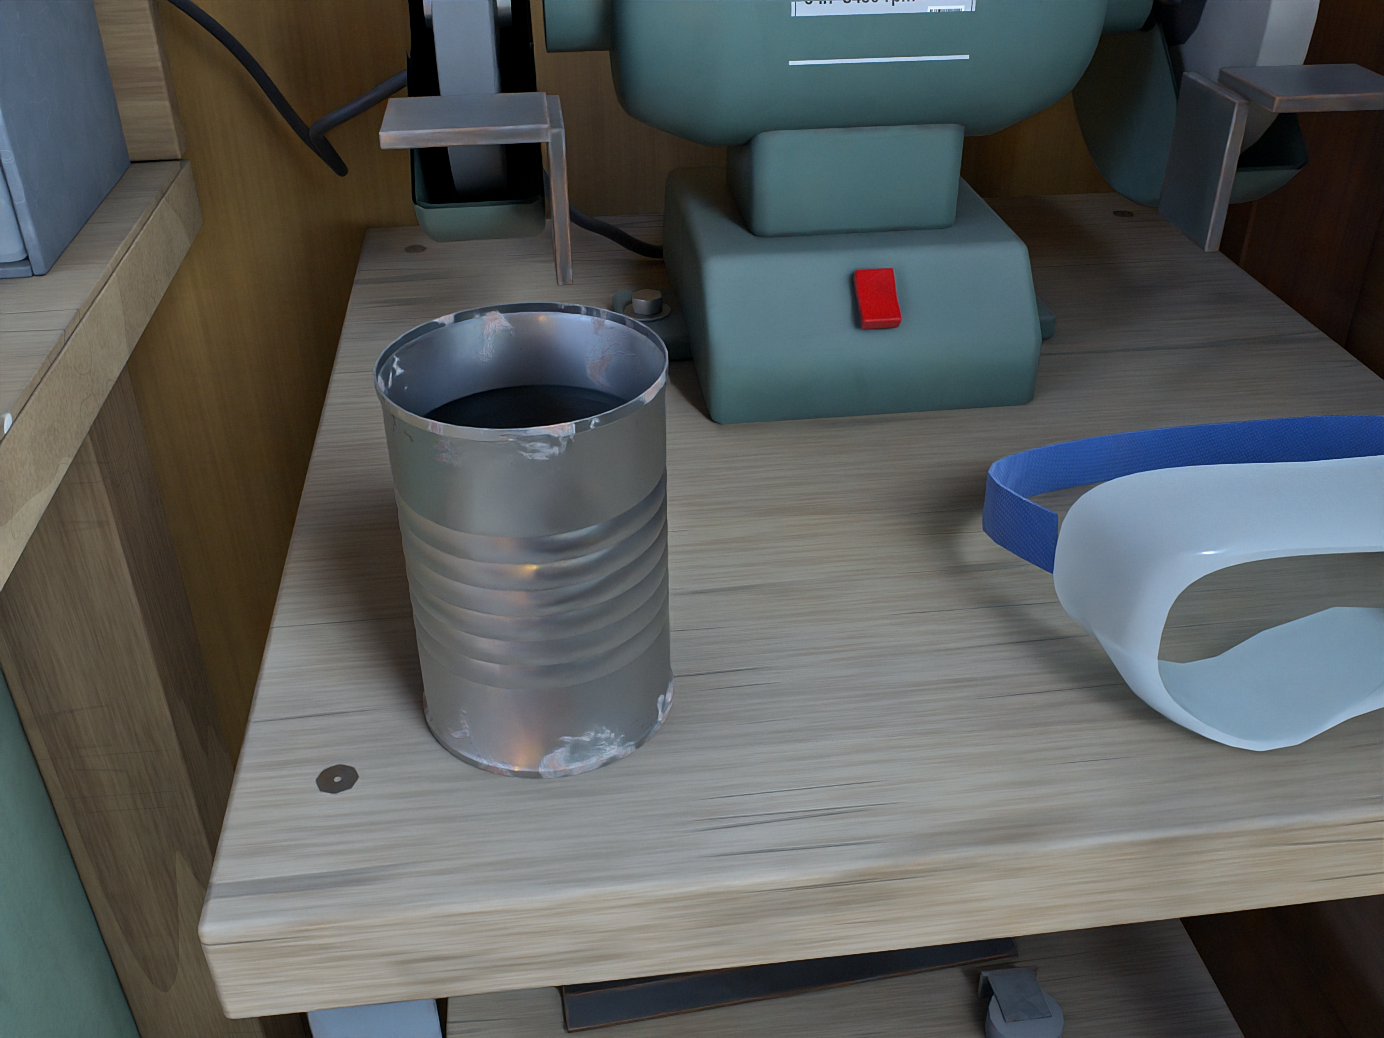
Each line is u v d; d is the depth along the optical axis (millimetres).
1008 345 531
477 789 358
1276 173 527
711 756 369
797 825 346
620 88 520
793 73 495
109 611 756
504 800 355
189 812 845
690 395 557
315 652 410
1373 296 829
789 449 517
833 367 527
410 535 338
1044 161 806
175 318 791
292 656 408
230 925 320
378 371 333
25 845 786
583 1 507
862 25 485
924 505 481
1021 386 542
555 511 317
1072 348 594
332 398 557
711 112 508
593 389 374
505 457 307
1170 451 493
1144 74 558
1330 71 485
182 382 814
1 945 743
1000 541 419
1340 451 476
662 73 498
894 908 344
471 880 331
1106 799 353
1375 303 827
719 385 525
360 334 612
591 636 341
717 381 525
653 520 343
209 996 941
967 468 503
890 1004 721
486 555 323
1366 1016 890
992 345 530
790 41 486
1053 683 395
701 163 781
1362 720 379
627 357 361
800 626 420
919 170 539
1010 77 507
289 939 323
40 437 487
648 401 320
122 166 687
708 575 444
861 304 521
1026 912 352
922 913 347
